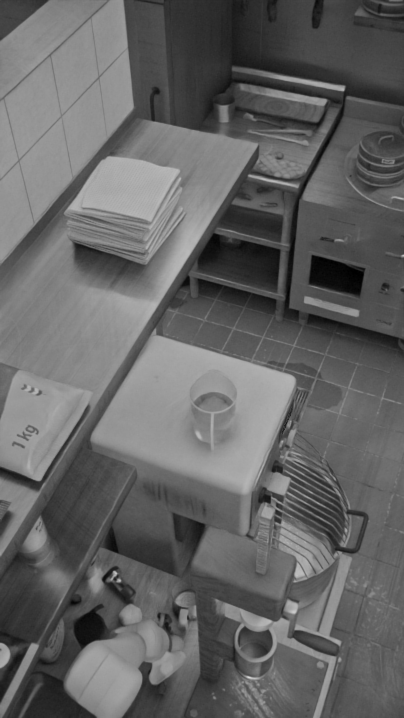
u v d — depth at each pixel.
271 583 1.236
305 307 3.543
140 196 1.351
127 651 1.309
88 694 1.134
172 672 1.601
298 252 3.312
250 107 3.459
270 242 3.359
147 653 1.453
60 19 1.390
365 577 2.848
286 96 3.494
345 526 2.094
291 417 2.048
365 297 3.347
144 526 2.119
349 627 2.725
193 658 1.792
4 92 1.224
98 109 1.533
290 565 1.256
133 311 1.295
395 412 3.352
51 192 1.450
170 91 2.990
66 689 1.152
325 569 2.036
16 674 1.257
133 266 1.371
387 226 3.023
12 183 1.317
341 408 3.376
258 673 1.548
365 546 2.932
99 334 1.262
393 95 3.432
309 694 1.718
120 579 1.888
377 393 3.425
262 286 3.619
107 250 1.386
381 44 3.285
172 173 1.392
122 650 1.299
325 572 2.114
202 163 1.576
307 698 1.712
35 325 1.280
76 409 1.139
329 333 3.675
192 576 1.284
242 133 3.323
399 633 2.706
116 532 2.230
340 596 2.597
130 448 1.837
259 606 1.262
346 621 2.739
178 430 1.866
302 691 1.722
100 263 1.379
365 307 3.391
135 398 1.936
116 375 1.213
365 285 3.292
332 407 3.379
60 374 1.206
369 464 3.177
